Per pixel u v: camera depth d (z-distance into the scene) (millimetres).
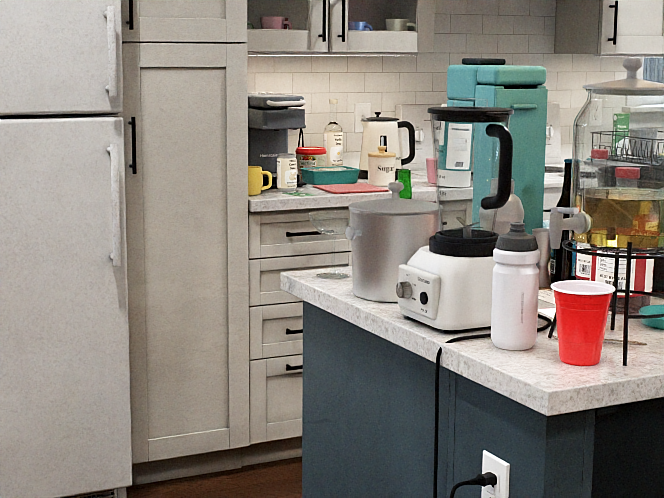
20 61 3045
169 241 3516
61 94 3106
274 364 3748
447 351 1853
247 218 3610
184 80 3457
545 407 1622
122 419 3329
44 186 3125
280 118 3851
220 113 3524
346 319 2178
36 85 3073
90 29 3113
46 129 3103
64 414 3250
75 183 3161
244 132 3560
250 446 3847
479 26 4597
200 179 3529
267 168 4002
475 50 4607
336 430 2322
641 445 2100
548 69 4778
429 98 4547
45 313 3181
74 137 3140
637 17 4574
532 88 2406
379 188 3862
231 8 3478
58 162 3131
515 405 1742
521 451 1736
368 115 4433
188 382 3617
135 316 3497
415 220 2135
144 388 3546
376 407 2156
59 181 3141
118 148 3199
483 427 1827
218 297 3617
